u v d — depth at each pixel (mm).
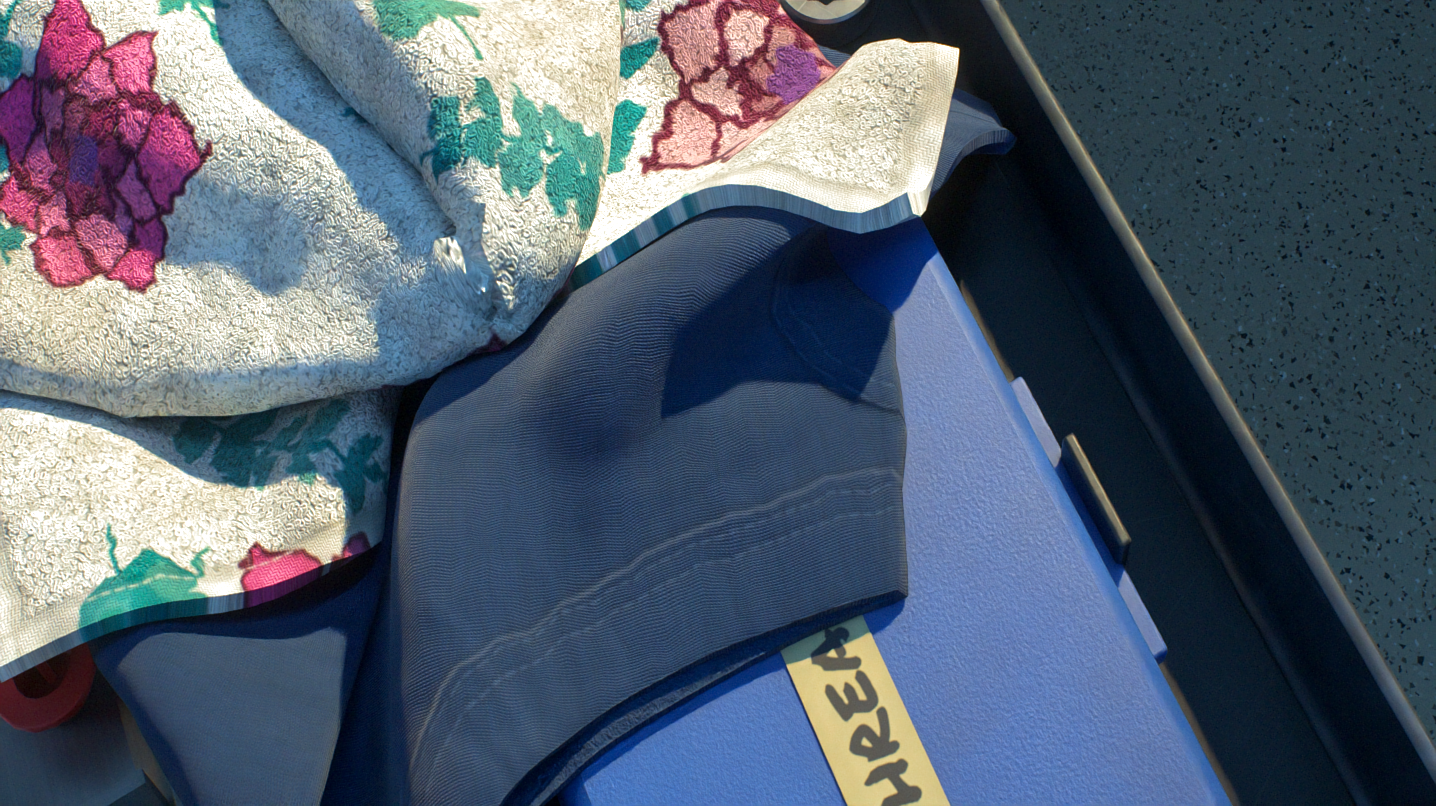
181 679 370
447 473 375
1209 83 1479
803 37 452
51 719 402
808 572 368
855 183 383
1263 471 390
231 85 409
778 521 372
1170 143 1459
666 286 377
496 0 418
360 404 405
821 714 362
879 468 377
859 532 371
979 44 457
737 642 364
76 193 415
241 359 396
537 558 371
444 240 382
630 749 362
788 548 370
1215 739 398
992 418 386
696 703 365
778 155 389
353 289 394
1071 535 374
